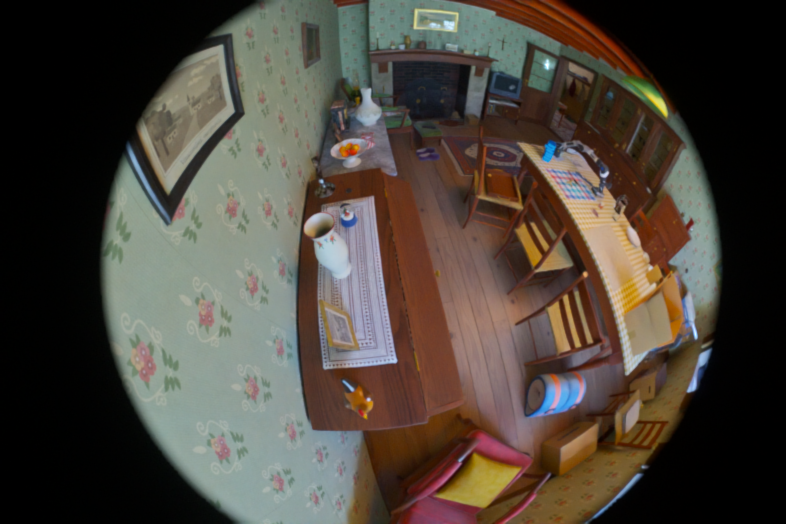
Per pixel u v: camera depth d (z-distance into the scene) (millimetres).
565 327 1027
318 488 374
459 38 1749
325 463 523
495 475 691
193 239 257
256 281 503
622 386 1235
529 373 1451
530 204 1249
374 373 641
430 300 841
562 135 3508
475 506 631
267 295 554
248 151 447
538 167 1451
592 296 1747
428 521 464
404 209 1023
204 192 281
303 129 943
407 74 2662
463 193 2294
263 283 541
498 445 865
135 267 95
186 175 202
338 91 2121
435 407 613
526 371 1460
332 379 624
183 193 200
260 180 543
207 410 182
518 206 1632
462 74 2600
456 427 1279
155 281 145
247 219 476
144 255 118
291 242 793
